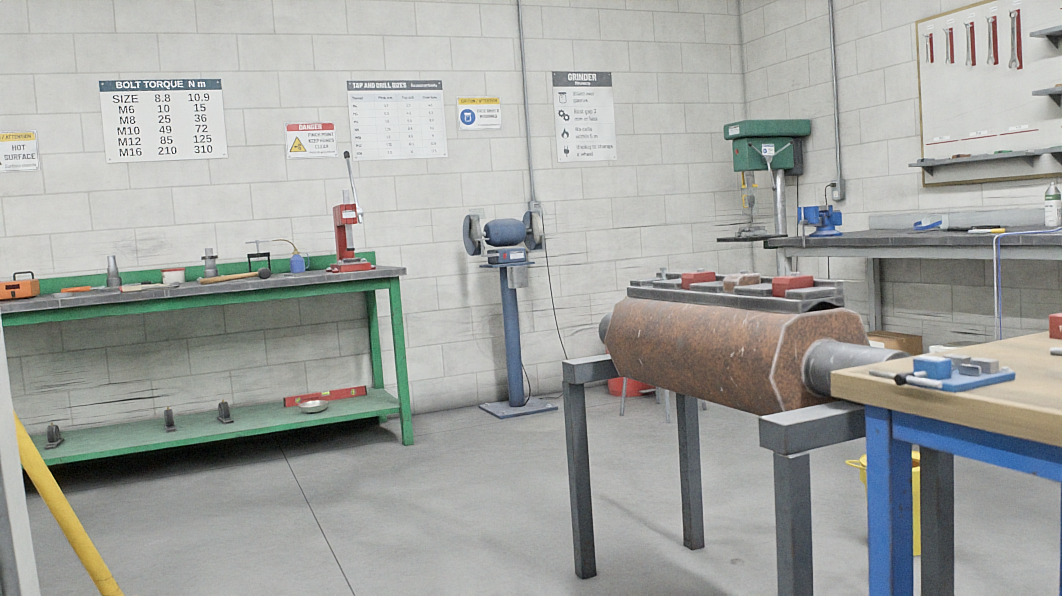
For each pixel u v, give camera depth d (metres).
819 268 5.156
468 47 4.856
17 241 3.986
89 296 3.511
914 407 1.135
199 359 4.358
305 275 3.956
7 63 3.923
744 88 5.647
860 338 1.756
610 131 5.253
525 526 2.917
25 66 3.955
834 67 4.829
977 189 4.049
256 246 4.308
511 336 4.736
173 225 4.272
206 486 3.663
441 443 4.153
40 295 3.943
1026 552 2.361
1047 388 1.060
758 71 5.492
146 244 4.225
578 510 2.424
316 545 2.864
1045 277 3.758
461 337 4.936
